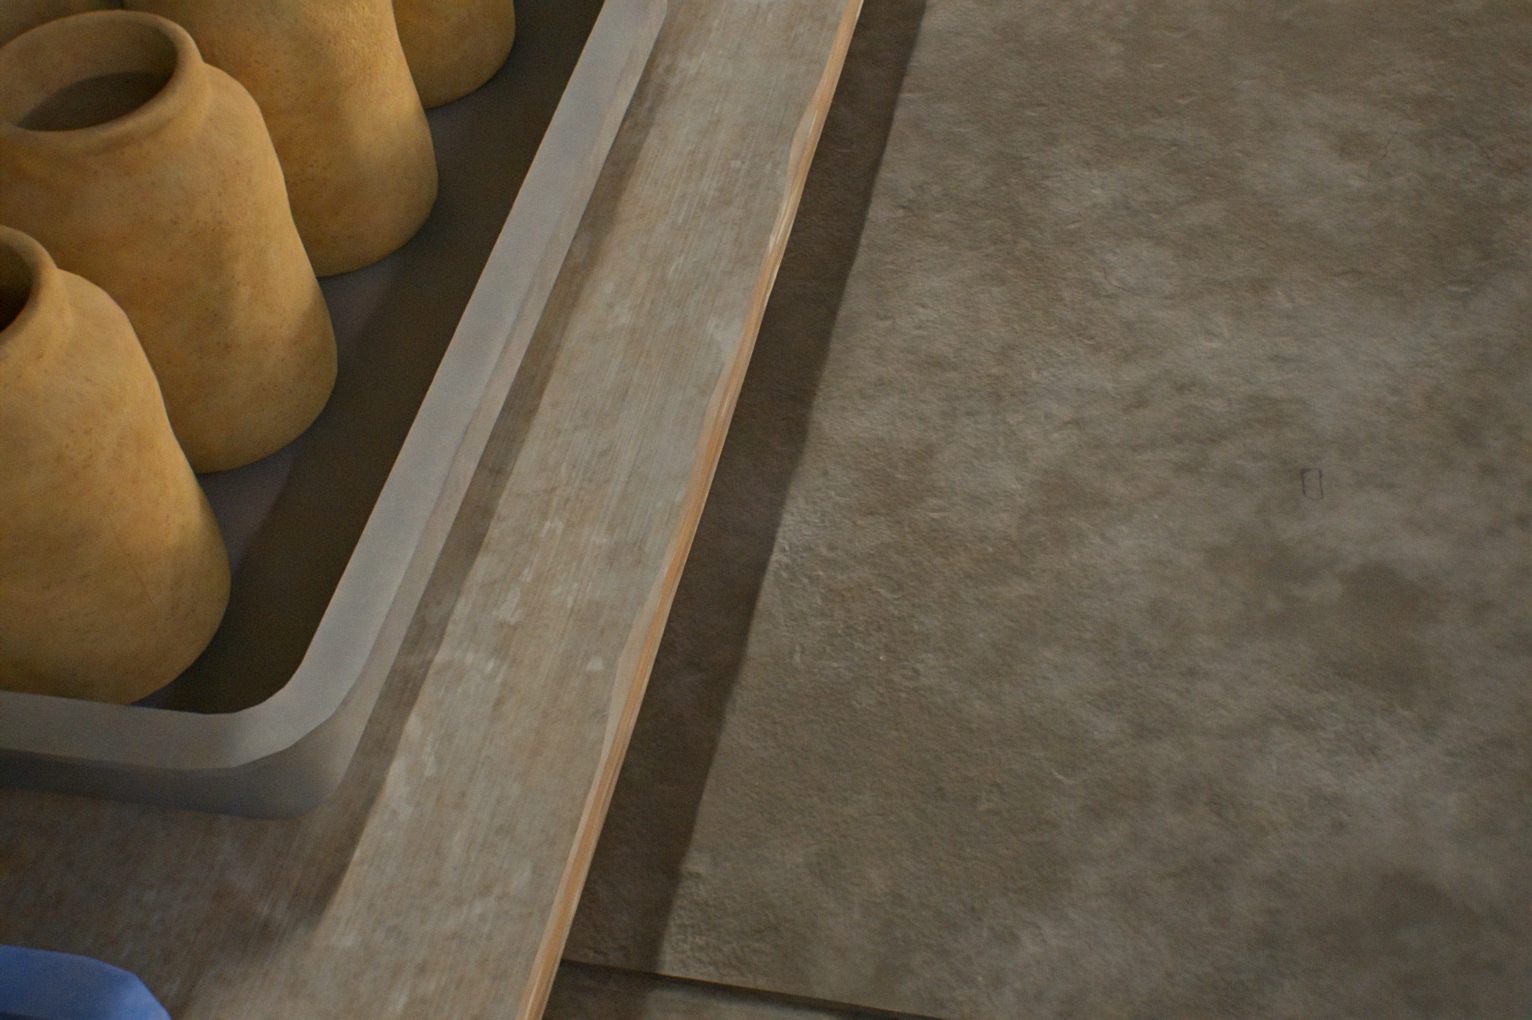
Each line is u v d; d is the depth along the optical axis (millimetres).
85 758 442
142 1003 399
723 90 666
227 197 498
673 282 603
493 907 462
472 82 659
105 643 481
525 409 573
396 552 473
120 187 486
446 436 497
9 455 435
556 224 551
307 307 545
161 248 493
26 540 449
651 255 613
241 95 515
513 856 471
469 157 650
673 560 533
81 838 488
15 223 491
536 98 668
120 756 441
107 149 480
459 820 480
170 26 505
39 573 459
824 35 681
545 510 545
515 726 497
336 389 582
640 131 655
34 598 464
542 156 570
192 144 494
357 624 459
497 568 533
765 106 658
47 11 565
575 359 585
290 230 534
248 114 511
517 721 498
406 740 497
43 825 491
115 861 482
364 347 593
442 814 481
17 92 508
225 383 530
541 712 499
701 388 571
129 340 461
